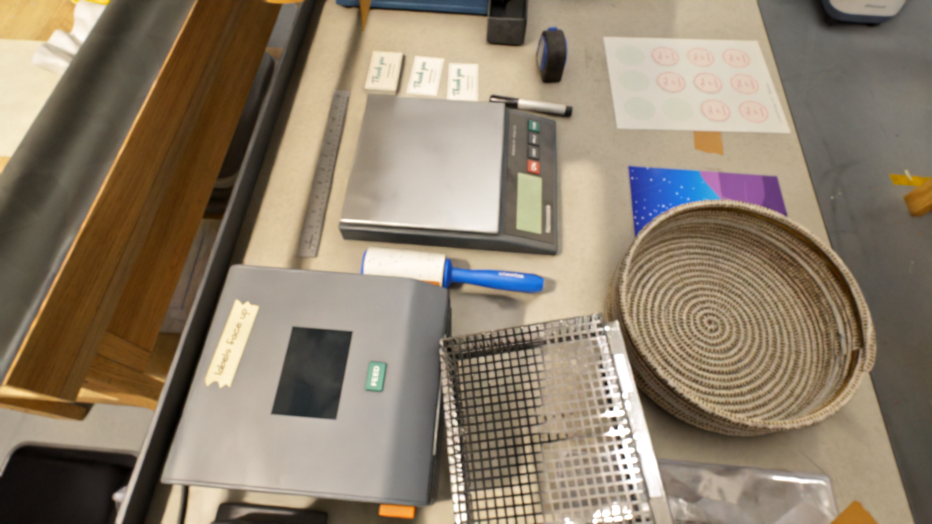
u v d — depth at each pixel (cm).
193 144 96.4
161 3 19.5
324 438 40.5
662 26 88.6
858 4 209.6
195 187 98.2
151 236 86.0
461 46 85.8
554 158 72.5
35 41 99.9
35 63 89.0
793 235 59.7
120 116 17.5
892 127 196.3
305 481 39.0
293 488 38.8
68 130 16.1
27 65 96.7
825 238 68.7
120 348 80.4
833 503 53.4
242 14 111.5
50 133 15.8
